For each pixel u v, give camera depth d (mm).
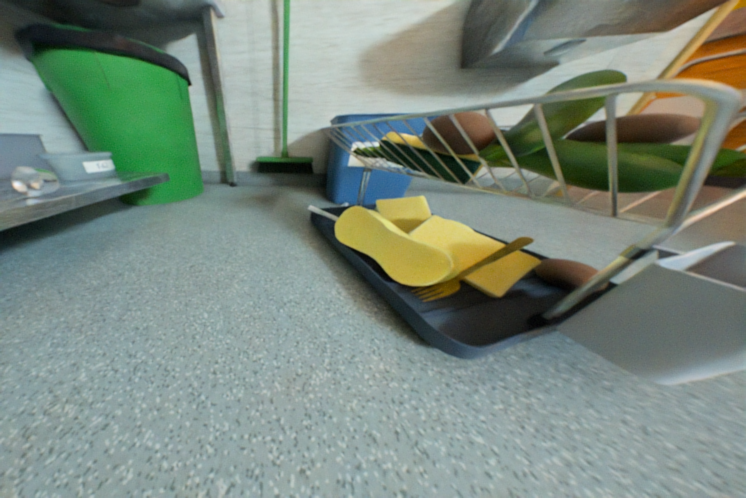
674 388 180
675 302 132
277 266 353
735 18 924
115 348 214
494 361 202
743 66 924
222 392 177
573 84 187
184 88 626
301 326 240
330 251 400
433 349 213
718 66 981
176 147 641
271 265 356
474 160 224
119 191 355
